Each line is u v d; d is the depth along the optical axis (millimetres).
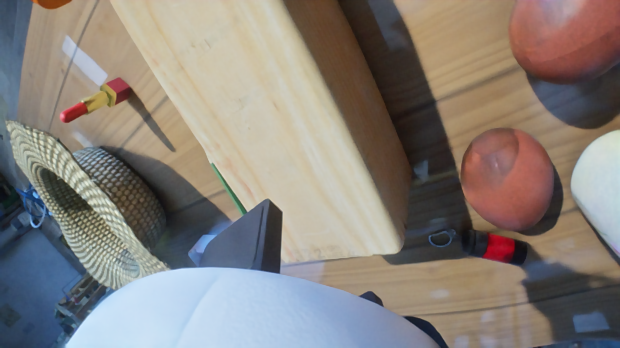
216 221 369
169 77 142
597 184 131
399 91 191
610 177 122
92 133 374
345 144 129
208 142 159
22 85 396
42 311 4411
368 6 167
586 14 82
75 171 254
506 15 138
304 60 114
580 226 186
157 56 137
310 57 114
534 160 135
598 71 95
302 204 160
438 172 214
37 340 4137
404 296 316
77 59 298
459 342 333
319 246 176
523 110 164
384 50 180
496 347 314
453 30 156
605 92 132
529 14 102
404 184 186
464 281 268
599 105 138
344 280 339
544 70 110
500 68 157
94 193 261
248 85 129
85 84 318
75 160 245
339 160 135
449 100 181
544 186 135
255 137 145
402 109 198
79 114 245
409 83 186
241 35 116
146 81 275
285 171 150
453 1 147
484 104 173
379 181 145
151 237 371
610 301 208
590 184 138
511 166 138
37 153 273
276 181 157
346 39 160
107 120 340
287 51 114
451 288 280
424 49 170
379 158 154
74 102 350
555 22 92
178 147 313
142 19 127
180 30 124
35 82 370
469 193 164
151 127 312
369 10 169
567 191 177
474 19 148
